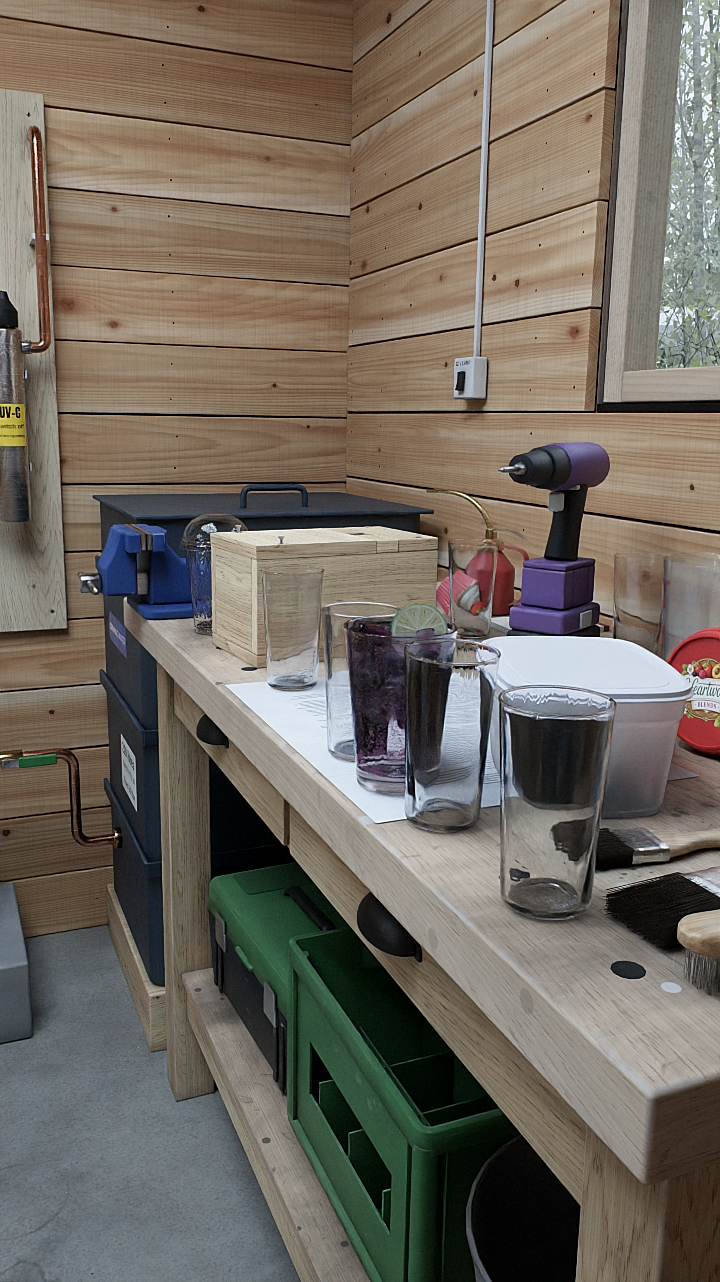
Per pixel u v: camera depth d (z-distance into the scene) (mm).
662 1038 489
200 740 1463
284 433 2315
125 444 2185
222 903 1620
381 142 2091
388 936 811
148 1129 1705
